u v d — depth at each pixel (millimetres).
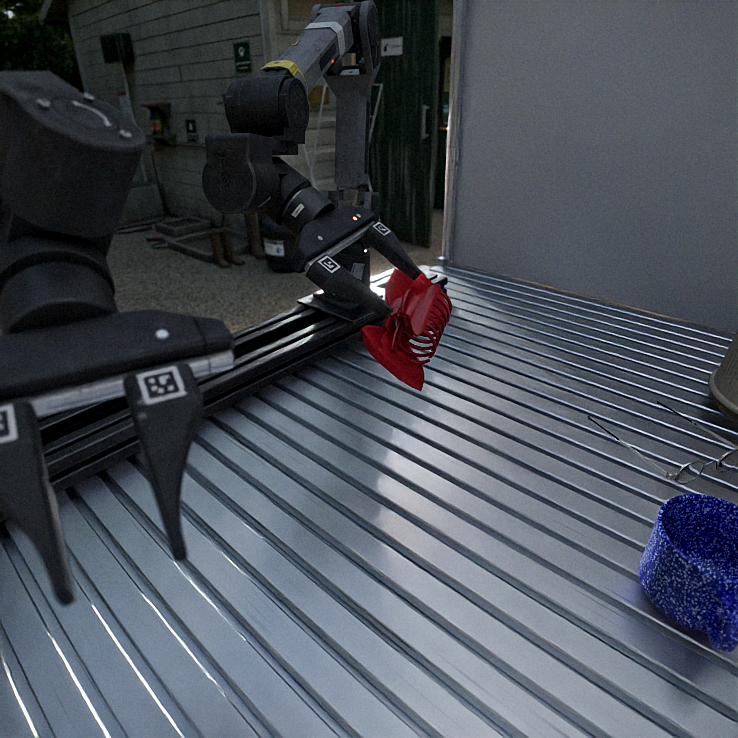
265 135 518
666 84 758
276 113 486
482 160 1024
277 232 3646
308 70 539
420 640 379
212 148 458
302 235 490
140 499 518
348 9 633
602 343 805
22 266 238
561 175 928
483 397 674
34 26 5885
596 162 876
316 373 740
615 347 792
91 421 614
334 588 426
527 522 491
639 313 906
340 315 808
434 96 3706
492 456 568
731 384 600
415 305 503
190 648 388
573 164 905
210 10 3904
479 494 523
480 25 917
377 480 538
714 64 706
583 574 427
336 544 471
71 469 535
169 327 244
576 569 432
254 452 602
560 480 534
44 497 183
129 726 325
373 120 3987
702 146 758
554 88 875
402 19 3656
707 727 314
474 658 365
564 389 694
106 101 5817
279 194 513
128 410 592
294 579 430
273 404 677
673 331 839
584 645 371
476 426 618
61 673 357
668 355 765
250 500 515
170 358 240
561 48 840
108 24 5100
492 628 386
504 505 504
